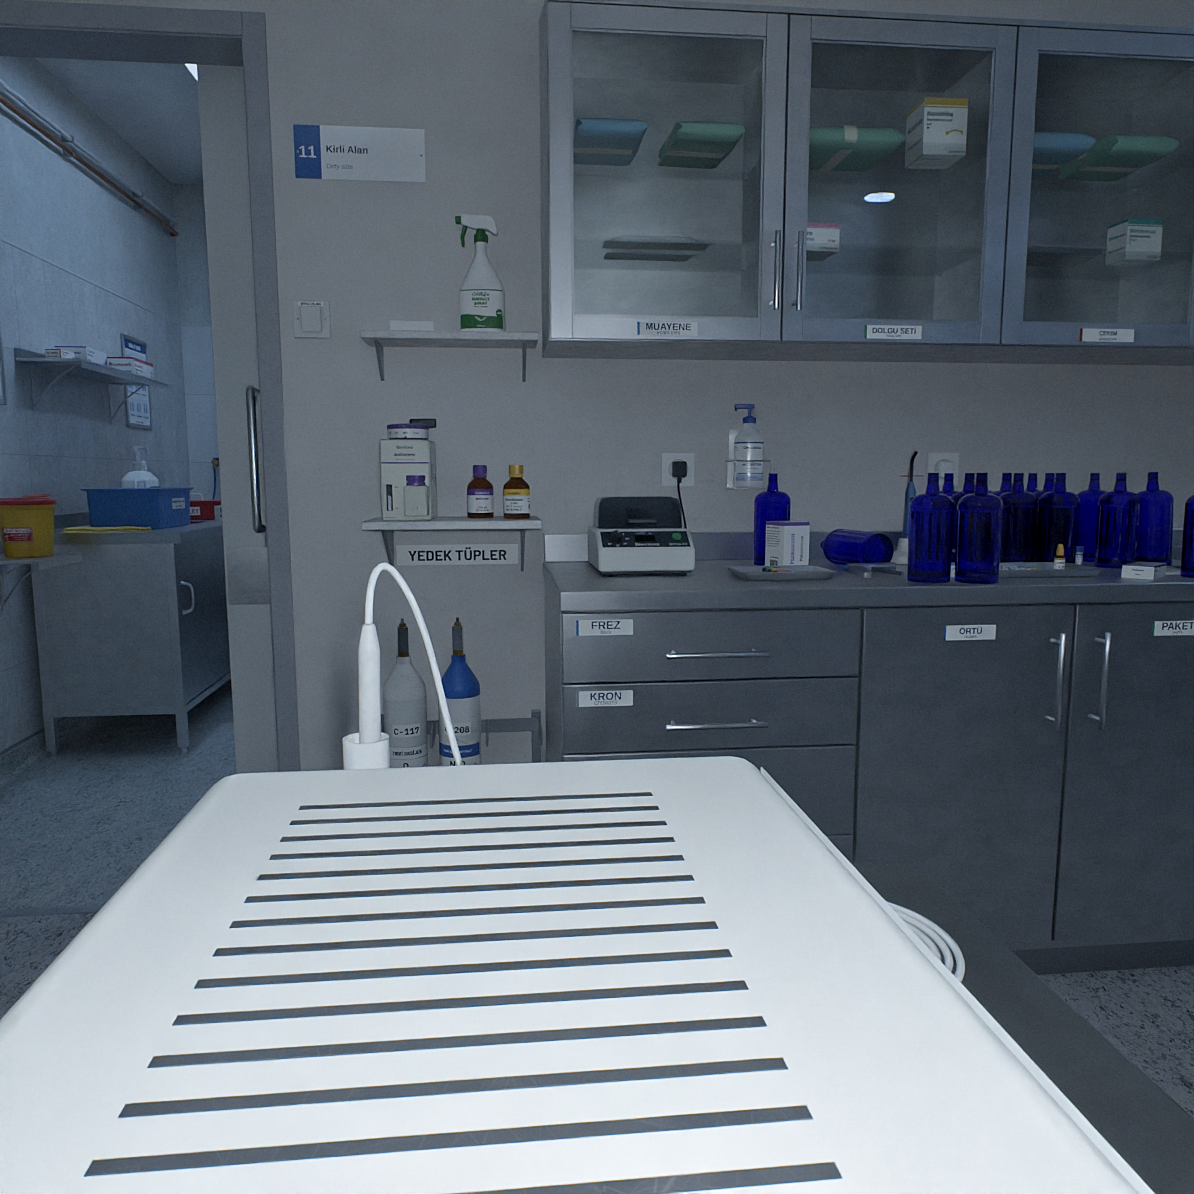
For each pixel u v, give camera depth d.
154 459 5.017
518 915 0.275
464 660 2.241
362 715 0.543
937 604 1.810
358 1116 0.189
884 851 1.908
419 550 2.299
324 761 2.345
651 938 0.261
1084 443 2.450
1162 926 2.003
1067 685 1.903
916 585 1.813
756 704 1.836
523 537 2.179
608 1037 0.215
